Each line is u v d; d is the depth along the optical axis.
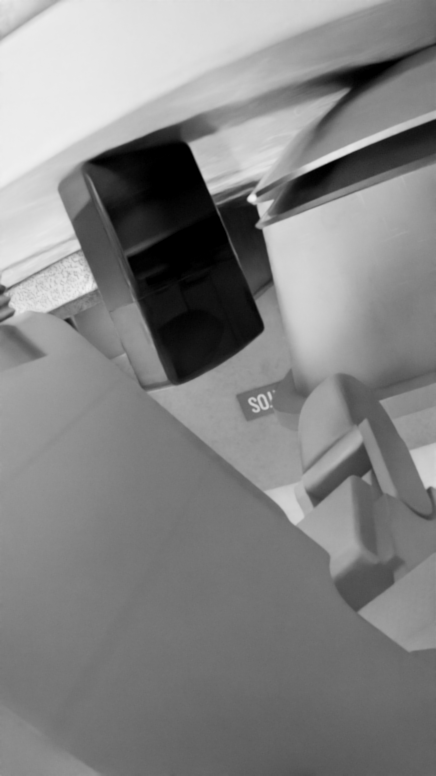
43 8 0.130
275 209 0.165
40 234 0.215
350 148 0.126
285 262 0.383
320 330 0.373
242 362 0.763
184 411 0.805
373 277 0.347
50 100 0.110
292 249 0.374
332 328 0.366
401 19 0.106
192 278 0.150
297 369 0.405
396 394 0.339
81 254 0.342
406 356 0.349
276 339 0.743
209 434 0.806
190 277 0.150
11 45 0.108
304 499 0.151
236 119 0.158
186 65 0.102
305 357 0.390
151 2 0.099
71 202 0.138
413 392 0.335
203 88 0.113
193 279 0.151
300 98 0.160
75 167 0.136
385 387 0.355
